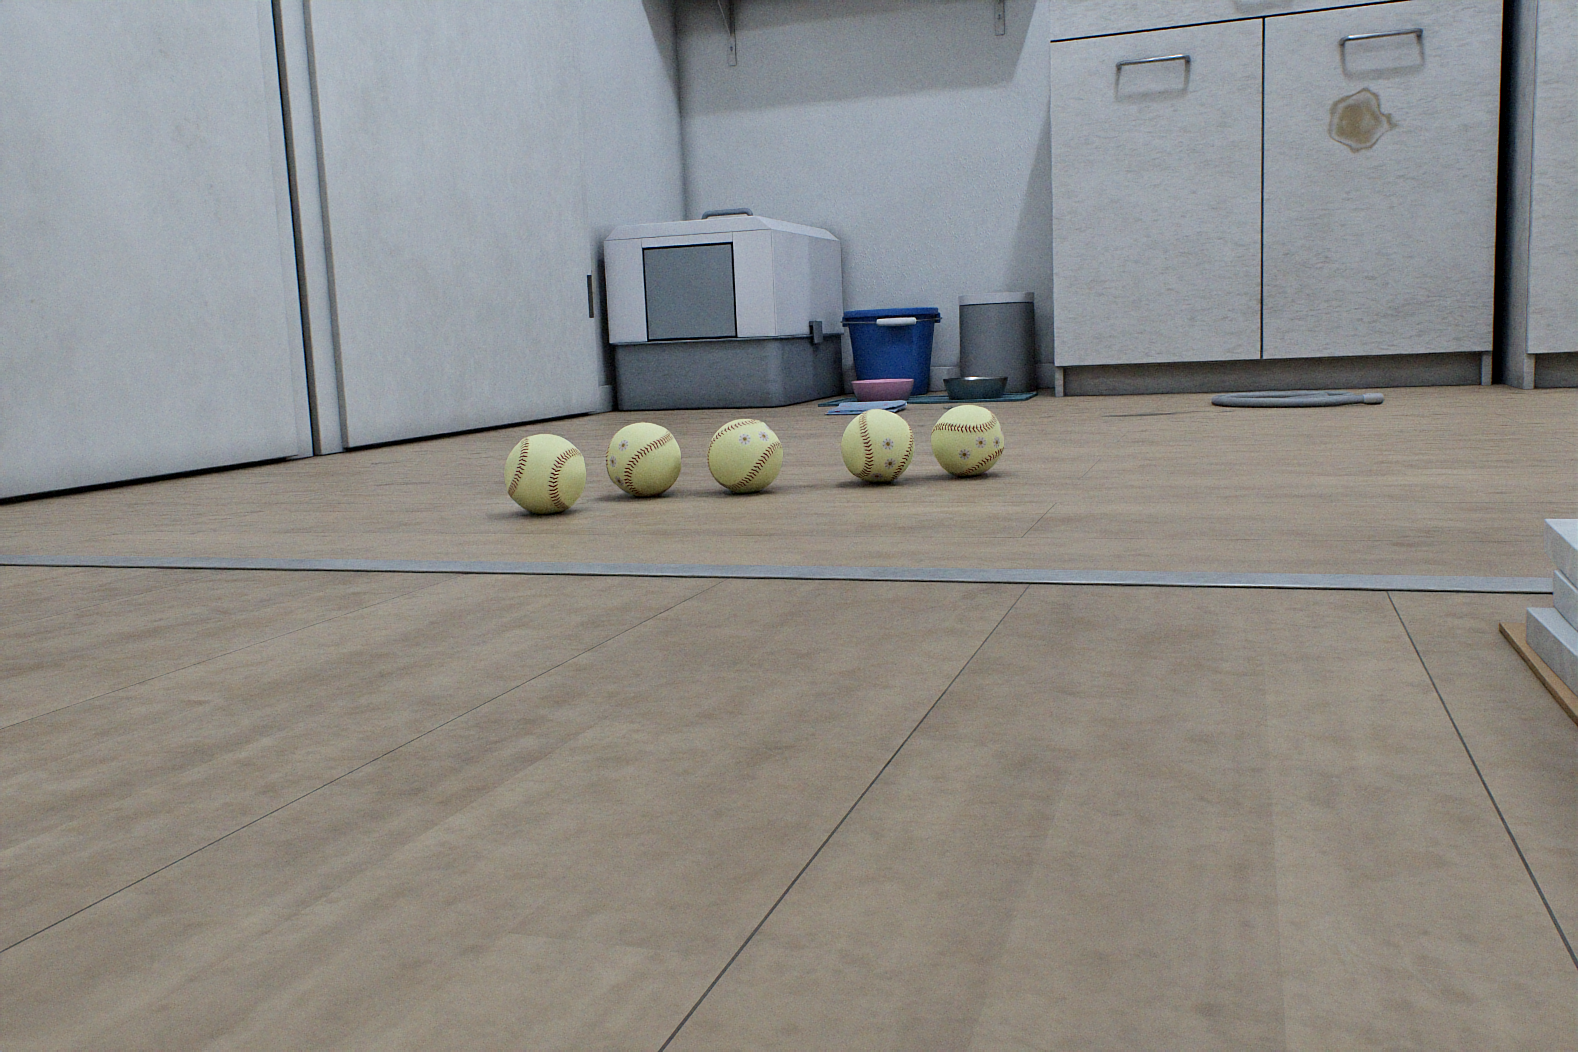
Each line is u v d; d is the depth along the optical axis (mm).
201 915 378
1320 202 2563
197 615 819
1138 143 2652
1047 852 395
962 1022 301
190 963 349
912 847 403
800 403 2987
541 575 906
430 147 2304
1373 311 2558
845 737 515
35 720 594
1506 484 1150
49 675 679
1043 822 419
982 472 1381
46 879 411
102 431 1647
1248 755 475
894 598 776
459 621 766
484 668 651
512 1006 318
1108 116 2663
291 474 1756
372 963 343
